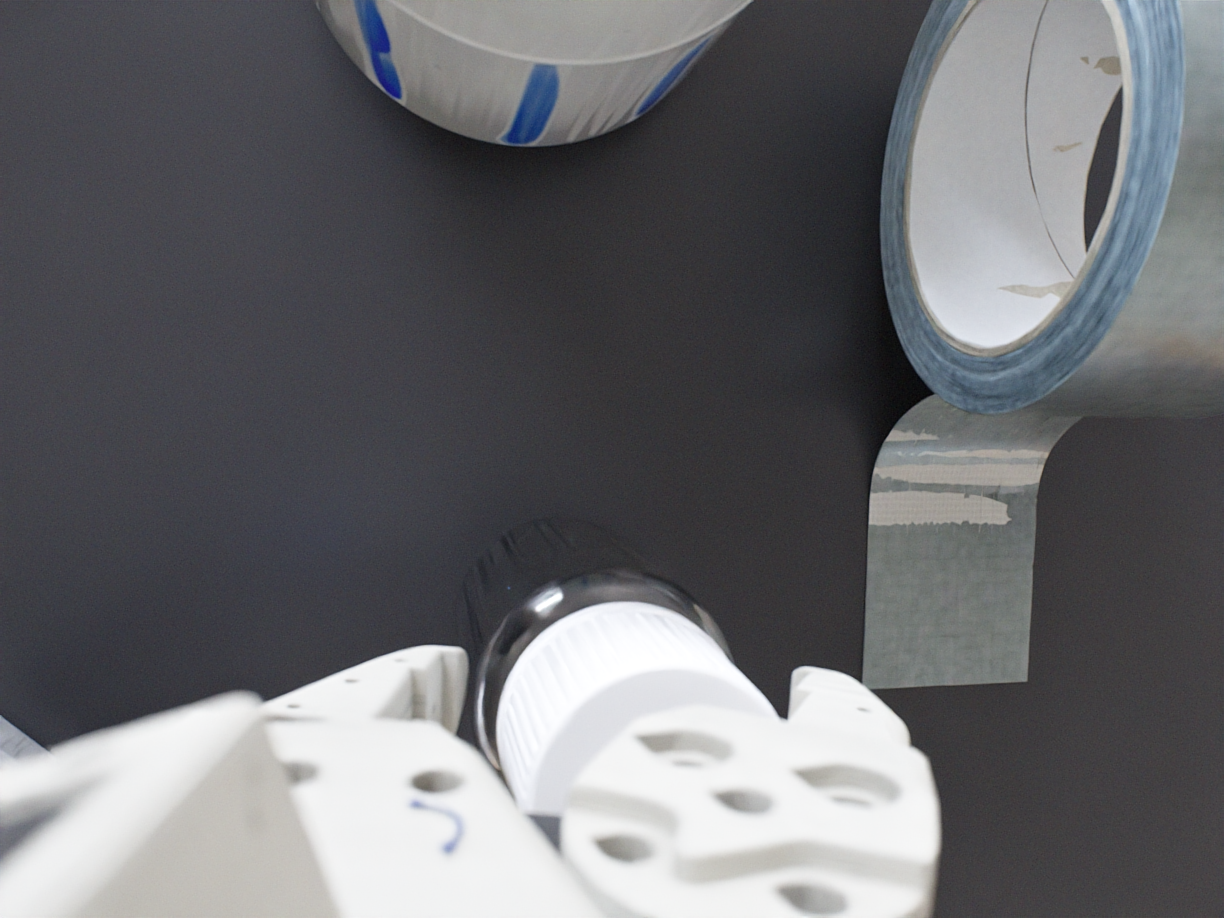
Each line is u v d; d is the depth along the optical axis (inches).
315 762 2.20
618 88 5.79
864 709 4.37
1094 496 8.61
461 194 7.40
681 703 4.27
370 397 7.39
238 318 7.17
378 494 7.46
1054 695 8.69
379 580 7.51
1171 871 9.08
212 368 7.17
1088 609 8.69
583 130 6.70
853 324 8.06
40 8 6.76
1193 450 8.76
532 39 4.79
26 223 6.86
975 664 8.50
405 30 5.26
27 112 6.80
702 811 2.07
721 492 7.96
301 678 7.46
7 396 6.93
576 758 4.20
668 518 7.90
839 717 4.21
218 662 7.34
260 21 7.04
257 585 7.35
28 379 6.94
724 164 7.75
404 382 7.43
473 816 2.00
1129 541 8.71
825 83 7.85
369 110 7.22
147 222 7.00
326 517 7.40
